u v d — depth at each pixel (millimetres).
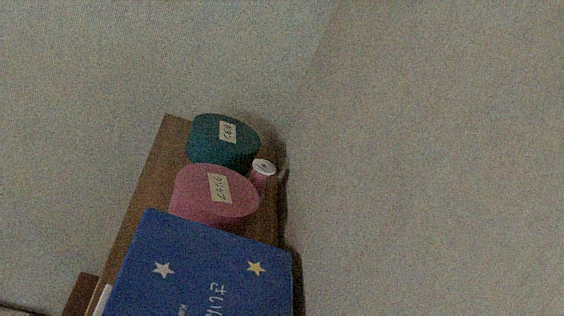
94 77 762
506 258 227
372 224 372
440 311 261
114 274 474
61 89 770
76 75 760
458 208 275
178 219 476
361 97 486
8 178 843
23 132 803
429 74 360
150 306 383
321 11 722
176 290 405
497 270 230
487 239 244
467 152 283
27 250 914
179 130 729
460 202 275
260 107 790
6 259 923
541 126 232
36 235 899
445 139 311
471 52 314
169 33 733
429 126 336
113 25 726
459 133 298
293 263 526
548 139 225
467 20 332
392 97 412
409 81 390
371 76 477
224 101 785
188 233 465
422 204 313
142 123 800
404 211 332
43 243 908
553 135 223
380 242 351
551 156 220
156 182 611
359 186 420
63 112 788
